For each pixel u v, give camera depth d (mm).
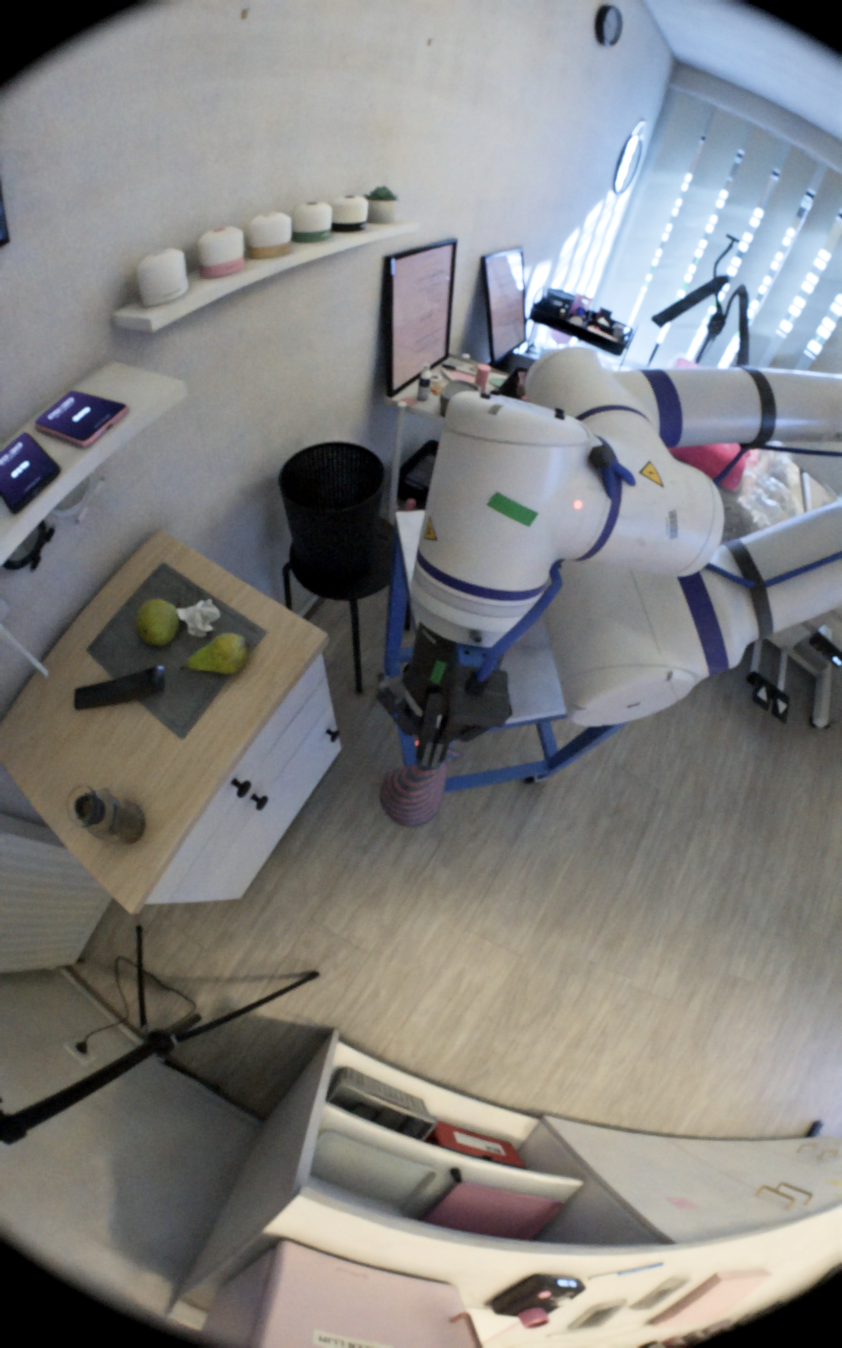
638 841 1403
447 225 881
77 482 374
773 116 669
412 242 837
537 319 1557
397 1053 1032
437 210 803
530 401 435
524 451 264
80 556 617
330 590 1121
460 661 324
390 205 587
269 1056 967
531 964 1200
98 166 194
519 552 306
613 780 1485
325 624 1589
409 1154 561
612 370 383
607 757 1517
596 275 2306
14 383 334
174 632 641
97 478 569
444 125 548
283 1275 129
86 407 388
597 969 1206
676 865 1377
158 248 383
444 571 325
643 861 1375
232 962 1086
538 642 761
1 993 571
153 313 395
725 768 1554
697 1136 884
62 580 601
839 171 709
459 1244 235
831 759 1640
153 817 551
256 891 1194
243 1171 535
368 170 549
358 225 570
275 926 1158
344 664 1536
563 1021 1121
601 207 1581
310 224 504
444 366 1277
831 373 2003
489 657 272
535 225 1235
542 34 324
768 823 1476
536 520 294
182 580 711
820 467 2601
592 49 432
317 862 1261
